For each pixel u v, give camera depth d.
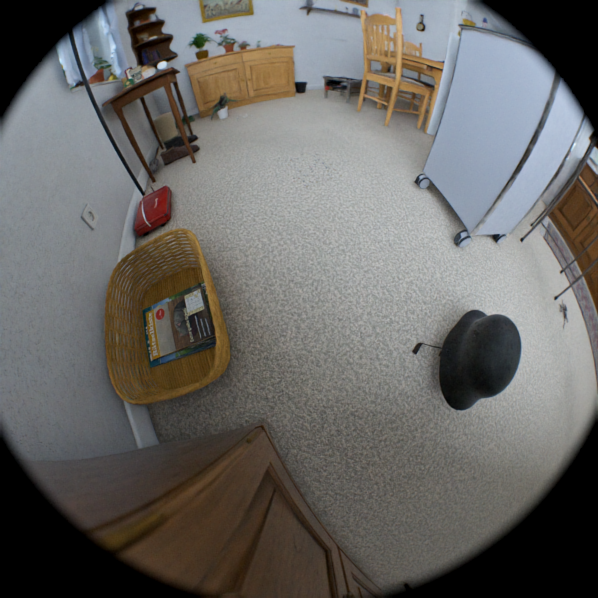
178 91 0.961
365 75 1.131
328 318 0.567
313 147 1.047
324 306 0.584
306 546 0.112
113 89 0.509
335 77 1.589
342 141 1.092
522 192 0.360
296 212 0.770
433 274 0.614
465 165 0.509
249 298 0.607
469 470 0.261
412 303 0.570
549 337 0.400
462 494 0.213
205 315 0.560
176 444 0.332
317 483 0.339
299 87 1.913
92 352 0.334
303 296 0.603
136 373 0.474
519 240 0.685
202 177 0.960
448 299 0.565
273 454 0.305
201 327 0.542
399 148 1.073
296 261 0.662
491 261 0.627
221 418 0.438
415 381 0.457
